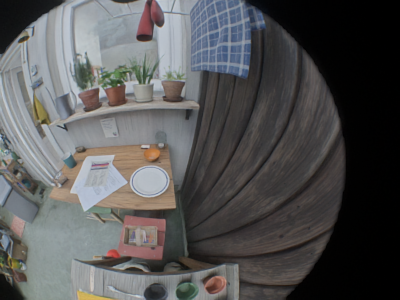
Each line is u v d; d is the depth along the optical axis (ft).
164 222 2.228
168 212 3.754
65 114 1.582
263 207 0.548
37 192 4.168
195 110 1.980
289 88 0.203
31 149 3.278
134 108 1.585
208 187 1.665
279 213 0.378
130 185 1.746
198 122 1.950
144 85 1.391
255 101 0.594
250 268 0.412
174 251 2.747
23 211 2.430
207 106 1.462
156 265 2.435
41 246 2.162
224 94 0.962
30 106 6.304
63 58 1.051
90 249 2.675
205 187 1.769
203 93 1.510
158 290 0.600
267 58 0.228
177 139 2.530
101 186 1.802
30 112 6.587
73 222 3.331
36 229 2.653
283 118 0.346
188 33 0.825
